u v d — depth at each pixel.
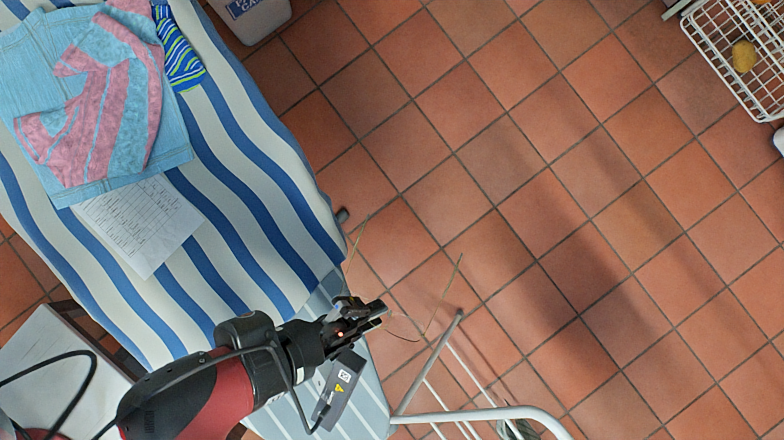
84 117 0.875
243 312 0.896
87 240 0.900
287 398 0.892
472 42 1.801
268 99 1.795
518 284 1.776
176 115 0.901
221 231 0.900
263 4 1.590
